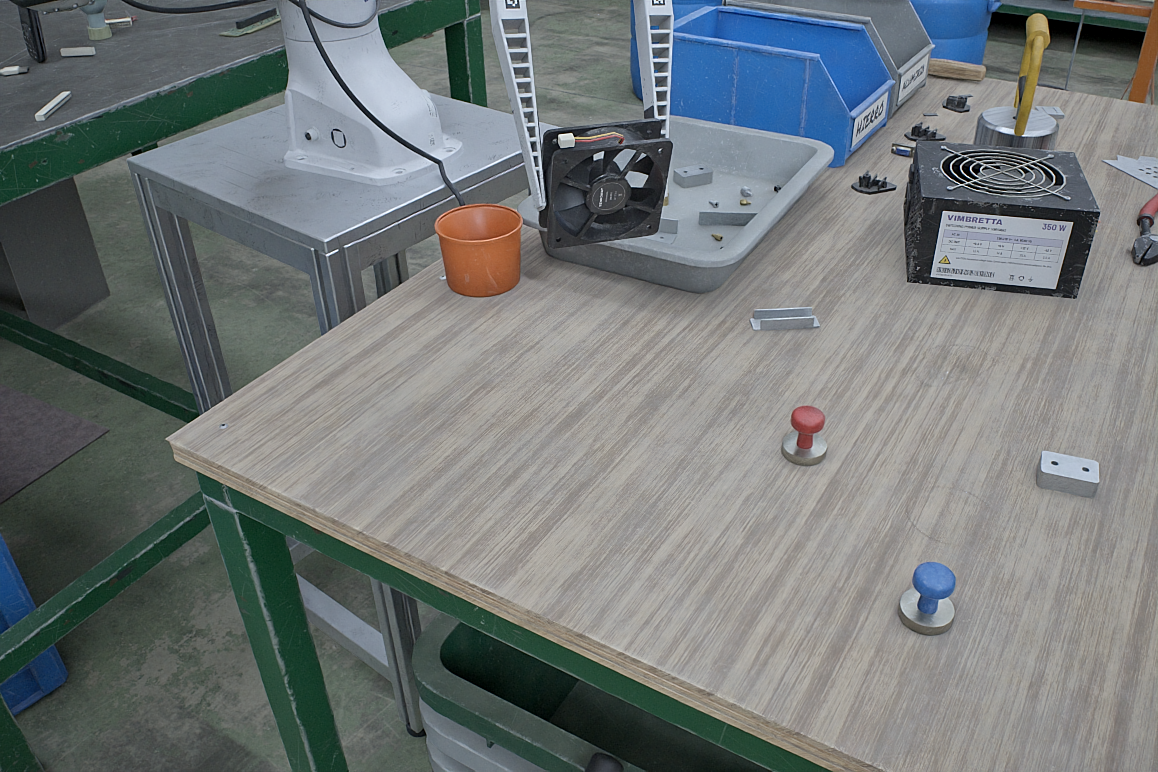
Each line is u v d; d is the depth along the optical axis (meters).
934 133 1.206
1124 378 0.783
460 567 0.627
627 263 0.922
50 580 1.759
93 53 1.396
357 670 1.584
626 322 0.870
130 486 1.973
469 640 0.960
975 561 0.621
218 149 1.227
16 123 1.169
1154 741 0.508
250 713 1.517
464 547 0.642
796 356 0.819
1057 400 0.761
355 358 0.831
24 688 1.514
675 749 1.112
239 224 1.106
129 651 1.621
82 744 1.472
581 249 0.940
